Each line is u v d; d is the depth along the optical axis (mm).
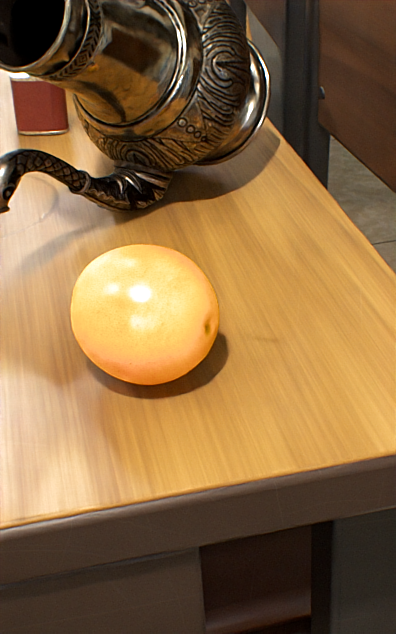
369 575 488
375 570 487
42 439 425
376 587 494
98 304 422
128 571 412
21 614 411
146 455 411
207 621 662
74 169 551
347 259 547
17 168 505
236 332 489
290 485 398
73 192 562
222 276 539
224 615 665
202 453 410
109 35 511
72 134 744
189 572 420
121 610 423
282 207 610
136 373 428
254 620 668
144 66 541
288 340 480
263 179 649
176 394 447
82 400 448
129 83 542
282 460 403
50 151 716
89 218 614
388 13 692
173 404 441
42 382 462
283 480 397
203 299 427
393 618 509
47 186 661
